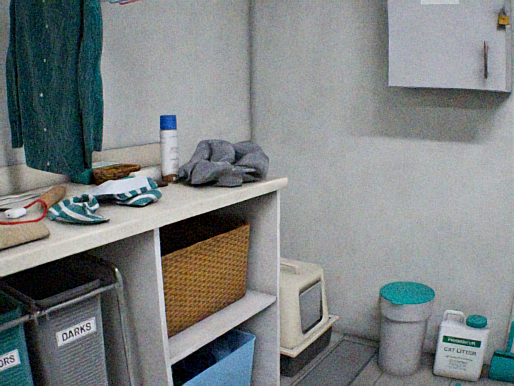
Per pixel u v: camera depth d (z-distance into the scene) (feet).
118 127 5.967
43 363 3.734
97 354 4.133
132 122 6.150
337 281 7.925
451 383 6.291
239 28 7.731
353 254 7.673
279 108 7.943
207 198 4.456
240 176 4.870
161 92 6.507
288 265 7.090
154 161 6.491
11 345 3.343
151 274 4.154
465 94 6.245
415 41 5.748
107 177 4.952
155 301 4.197
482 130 6.206
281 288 6.618
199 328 5.016
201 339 4.779
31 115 4.229
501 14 5.009
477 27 5.272
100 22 3.498
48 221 3.670
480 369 6.200
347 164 7.453
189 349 4.593
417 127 6.727
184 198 4.465
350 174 7.456
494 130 6.110
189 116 7.031
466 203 6.516
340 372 6.784
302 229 8.123
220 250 5.261
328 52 7.271
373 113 7.062
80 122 3.784
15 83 4.284
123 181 4.250
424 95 6.578
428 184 6.788
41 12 3.940
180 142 6.941
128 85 6.009
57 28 3.722
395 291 6.652
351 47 7.048
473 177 6.396
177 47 6.639
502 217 6.250
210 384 5.373
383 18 6.678
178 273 4.744
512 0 5.587
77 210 3.522
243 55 7.909
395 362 6.613
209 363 6.138
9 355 3.321
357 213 7.508
